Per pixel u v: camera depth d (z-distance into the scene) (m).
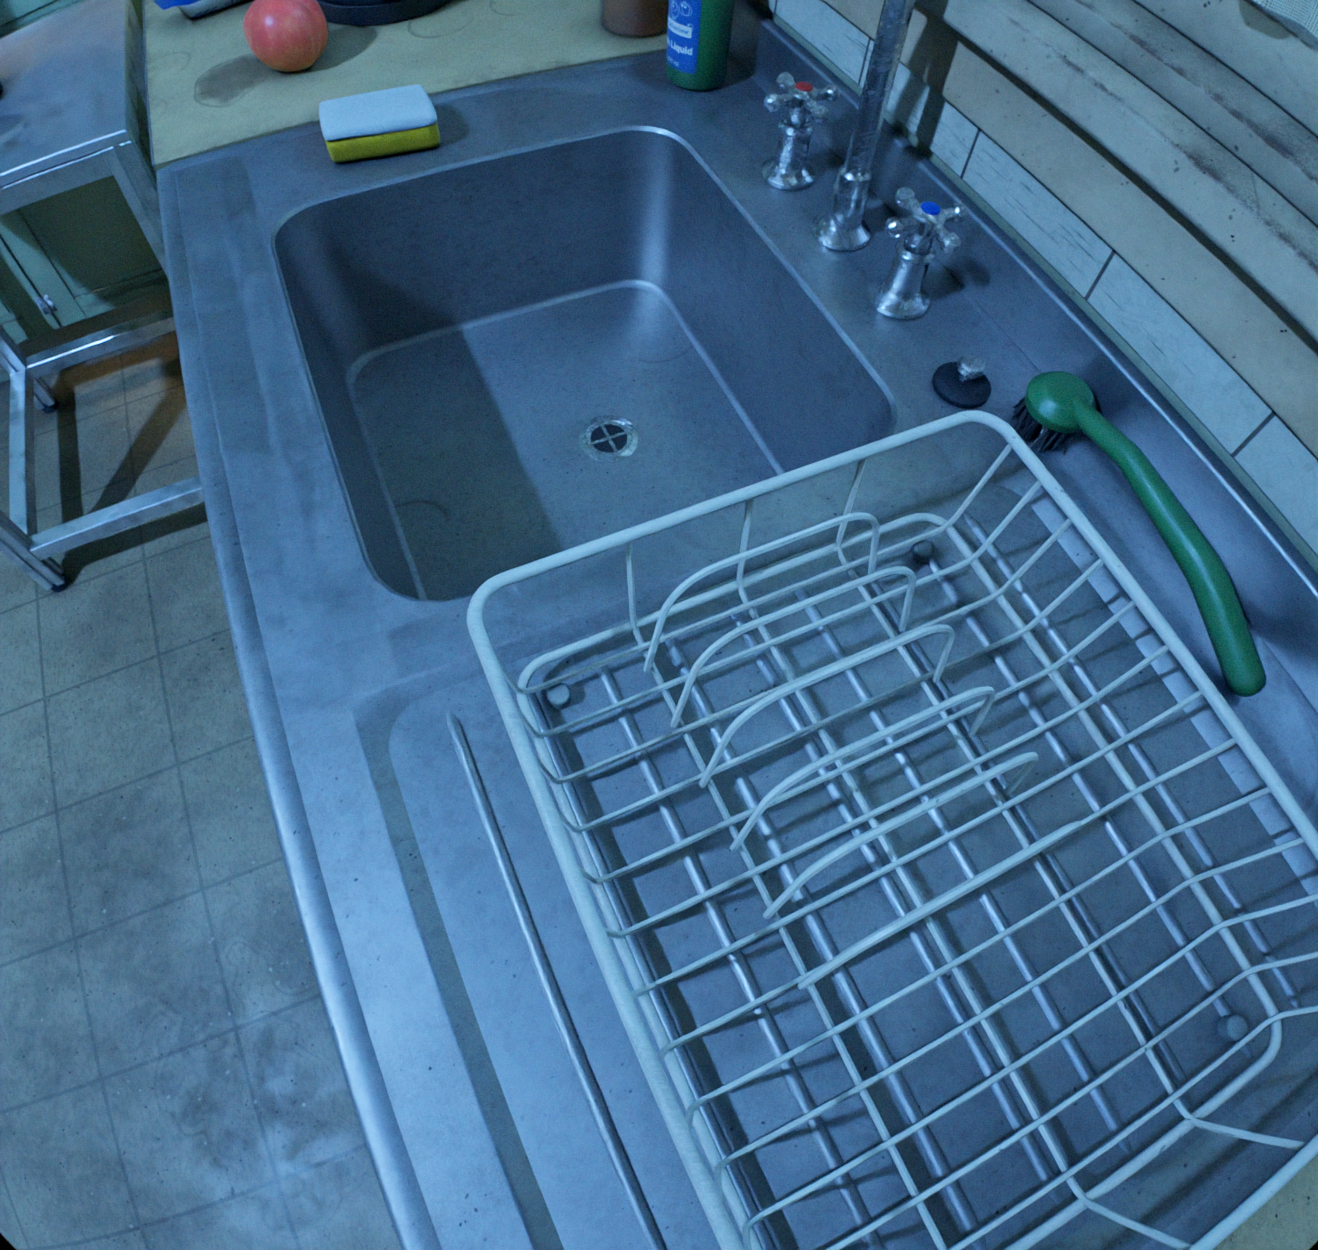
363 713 0.428
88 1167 0.994
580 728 0.437
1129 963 0.388
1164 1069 0.363
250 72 0.745
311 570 0.469
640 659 0.459
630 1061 0.360
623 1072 0.357
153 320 1.609
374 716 0.429
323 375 0.621
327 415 0.552
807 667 0.461
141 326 1.599
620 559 0.483
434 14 0.813
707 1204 0.253
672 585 0.477
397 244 0.709
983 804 0.427
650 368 0.795
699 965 0.366
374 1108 0.337
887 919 0.396
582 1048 0.361
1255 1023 0.374
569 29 0.801
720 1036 0.367
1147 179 0.415
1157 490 0.468
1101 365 0.523
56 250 1.474
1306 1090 0.350
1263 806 0.428
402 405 0.757
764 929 0.375
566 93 0.736
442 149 0.682
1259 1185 0.328
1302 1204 0.320
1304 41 0.356
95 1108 1.036
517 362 0.791
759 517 0.503
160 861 1.219
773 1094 0.355
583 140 0.704
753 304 0.690
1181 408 0.494
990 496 0.529
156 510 1.395
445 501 0.706
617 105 0.729
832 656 0.466
